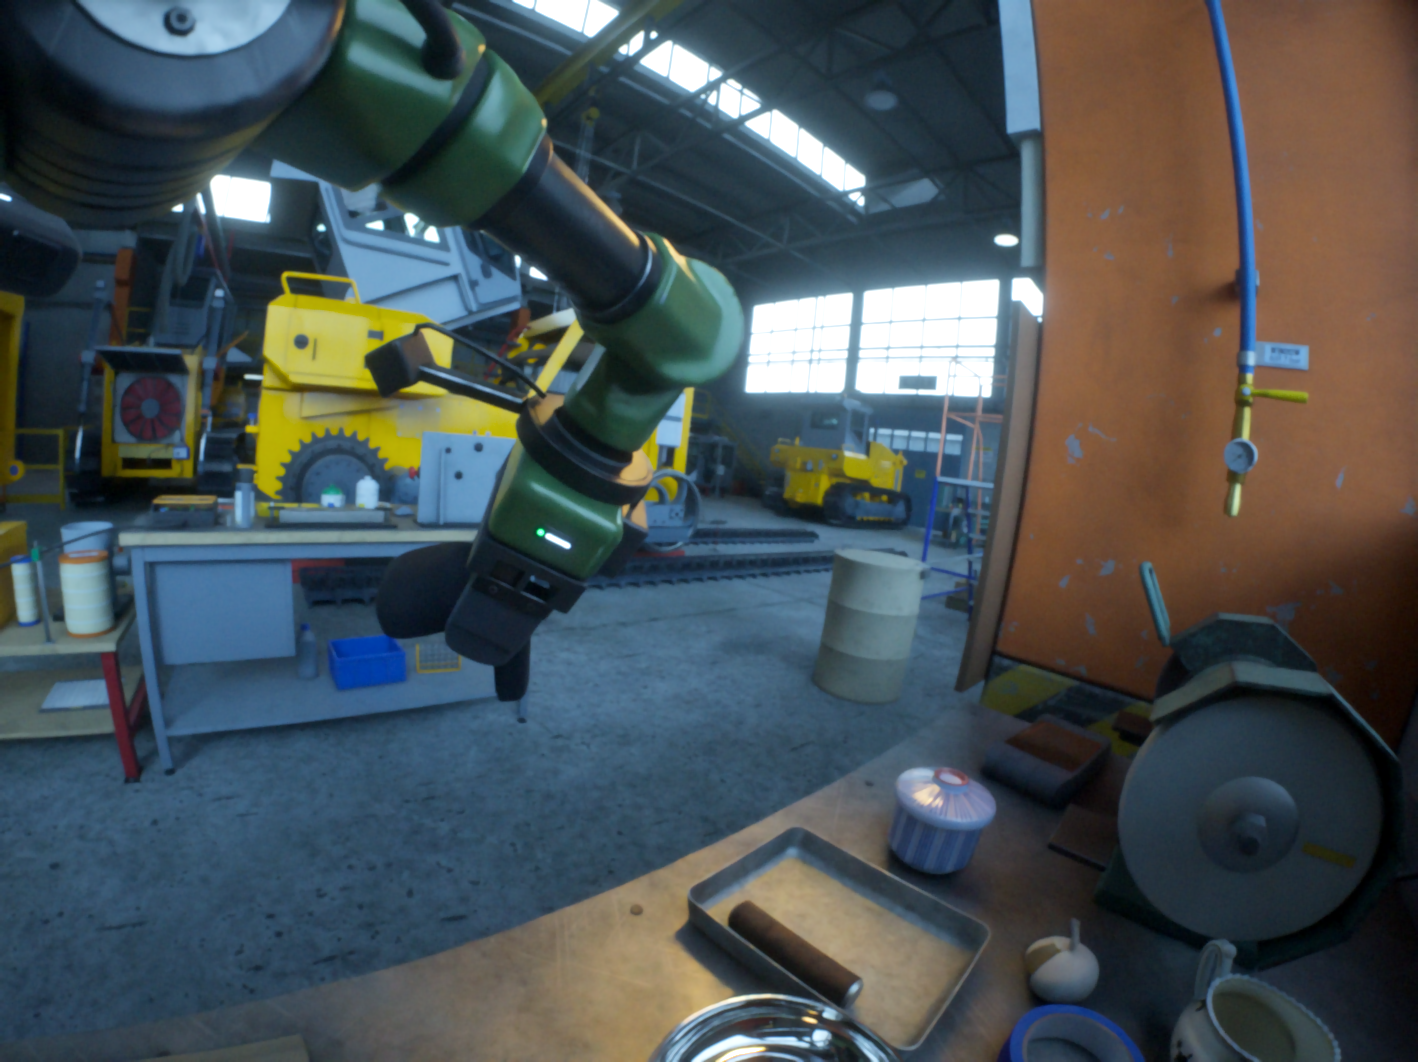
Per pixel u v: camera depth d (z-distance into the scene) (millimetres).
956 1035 272
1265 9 462
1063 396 907
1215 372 689
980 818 418
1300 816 227
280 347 2985
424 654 2540
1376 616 493
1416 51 299
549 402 256
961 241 15431
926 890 424
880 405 18129
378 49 78
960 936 355
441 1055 237
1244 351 604
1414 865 275
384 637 2332
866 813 546
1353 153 431
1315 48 422
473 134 107
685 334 207
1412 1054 135
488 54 108
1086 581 887
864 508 14105
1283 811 235
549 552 236
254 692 1845
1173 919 284
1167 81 645
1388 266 432
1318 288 531
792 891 418
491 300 4310
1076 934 295
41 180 54
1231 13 511
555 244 153
